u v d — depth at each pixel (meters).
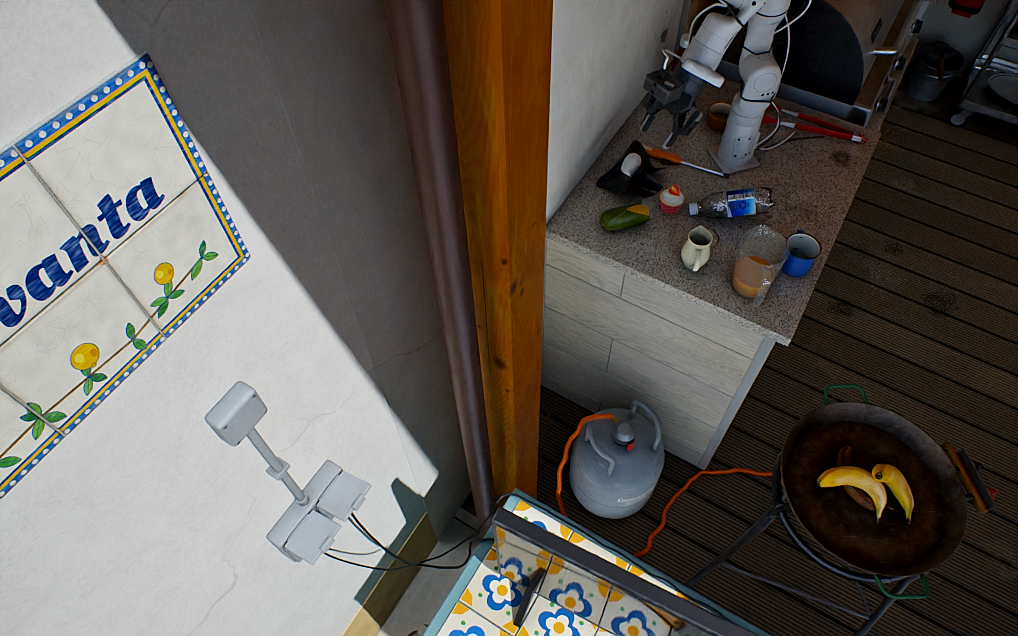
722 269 1.795
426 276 1.386
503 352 1.369
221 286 0.881
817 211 1.908
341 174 1.001
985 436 2.495
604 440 2.122
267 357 1.033
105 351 0.750
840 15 1.931
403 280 1.308
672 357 2.030
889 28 2.231
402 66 0.773
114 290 0.727
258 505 1.192
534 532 1.111
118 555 0.925
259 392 1.053
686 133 1.441
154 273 0.765
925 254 2.983
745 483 2.407
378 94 0.996
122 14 0.617
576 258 1.931
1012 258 2.976
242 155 0.817
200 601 1.158
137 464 0.883
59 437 0.745
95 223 0.673
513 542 1.157
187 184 0.752
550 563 1.147
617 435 2.046
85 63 0.607
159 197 0.727
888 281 2.902
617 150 2.053
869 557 1.488
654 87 1.366
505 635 1.375
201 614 1.178
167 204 0.744
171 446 0.927
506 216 1.044
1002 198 3.168
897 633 2.125
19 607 0.809
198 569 1.111
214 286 0.857
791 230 1.869
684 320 1.872
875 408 1.647
